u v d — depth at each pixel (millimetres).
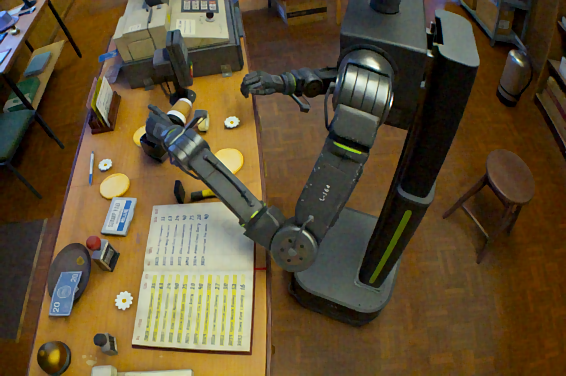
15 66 3150
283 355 1507
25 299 2168
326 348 1445
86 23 3679
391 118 612
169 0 1128
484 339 1121
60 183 2533
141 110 1168
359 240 1366
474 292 1233
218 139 995
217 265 807
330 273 1358
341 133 530
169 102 1135
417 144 641
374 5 502
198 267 824
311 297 1388
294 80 878
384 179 1678
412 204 771
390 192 944
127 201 992
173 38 918
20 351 2013
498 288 1174
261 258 793
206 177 716
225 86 1087
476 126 1545
